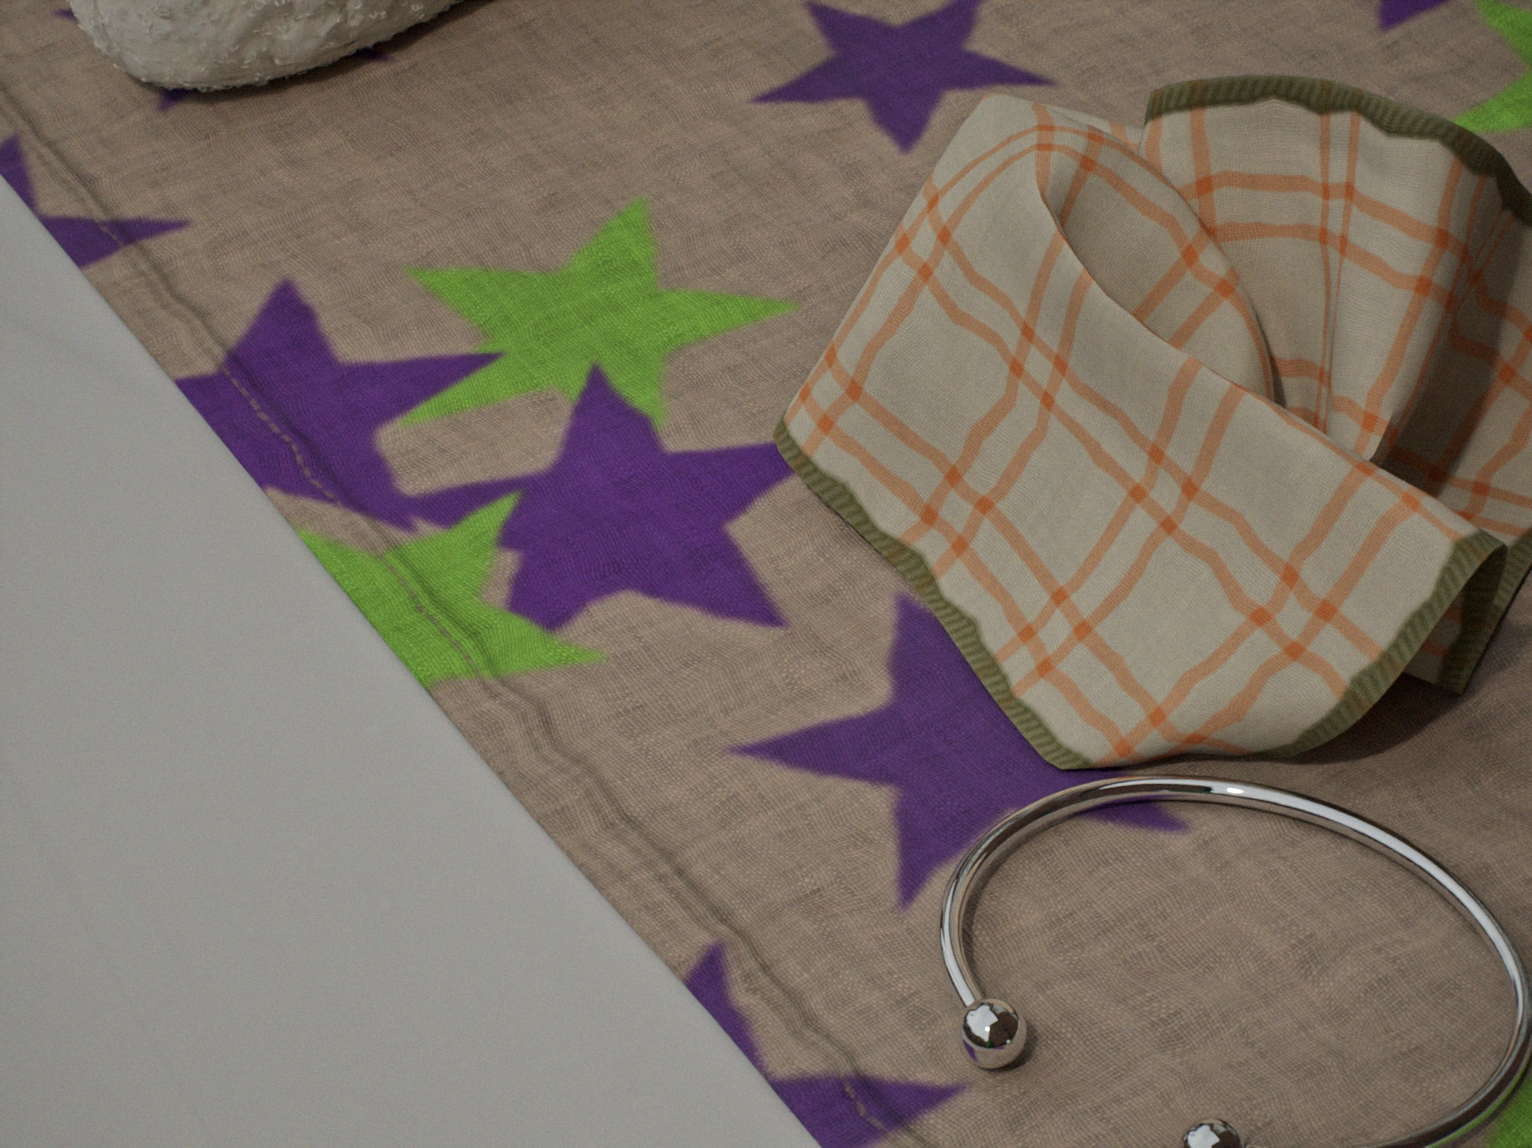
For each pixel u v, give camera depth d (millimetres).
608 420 588
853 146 632
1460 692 532
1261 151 550
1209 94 550
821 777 533
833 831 525
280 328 608
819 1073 495
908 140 632
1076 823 523
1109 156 543
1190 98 550
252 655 558
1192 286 545
